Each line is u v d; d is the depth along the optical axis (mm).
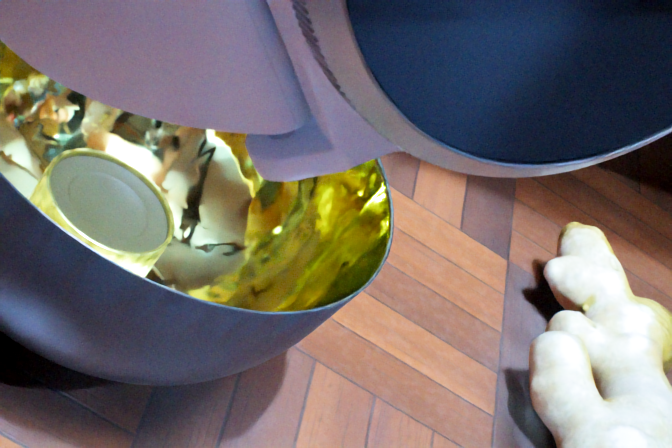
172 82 83
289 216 467
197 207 477
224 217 475
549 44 79
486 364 543
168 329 364
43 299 361
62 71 89
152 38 80
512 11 76
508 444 518
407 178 602
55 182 422
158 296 354
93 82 87
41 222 347
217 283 463
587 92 83
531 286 599
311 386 479
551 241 634
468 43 76
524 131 83
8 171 454
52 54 88
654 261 676
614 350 549
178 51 80
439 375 522
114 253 413
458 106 79
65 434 406
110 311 359
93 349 372
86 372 391
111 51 83
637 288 649
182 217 476
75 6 81
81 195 425
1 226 354
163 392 438
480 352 546
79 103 471
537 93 81
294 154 84
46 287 358
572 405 510
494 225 616
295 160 84
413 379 512
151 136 480
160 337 367
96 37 83
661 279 668
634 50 83
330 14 71
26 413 403
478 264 588
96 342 369
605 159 90
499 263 597
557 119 84
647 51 84
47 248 350
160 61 81
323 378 485
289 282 453
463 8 74
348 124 82
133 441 418
